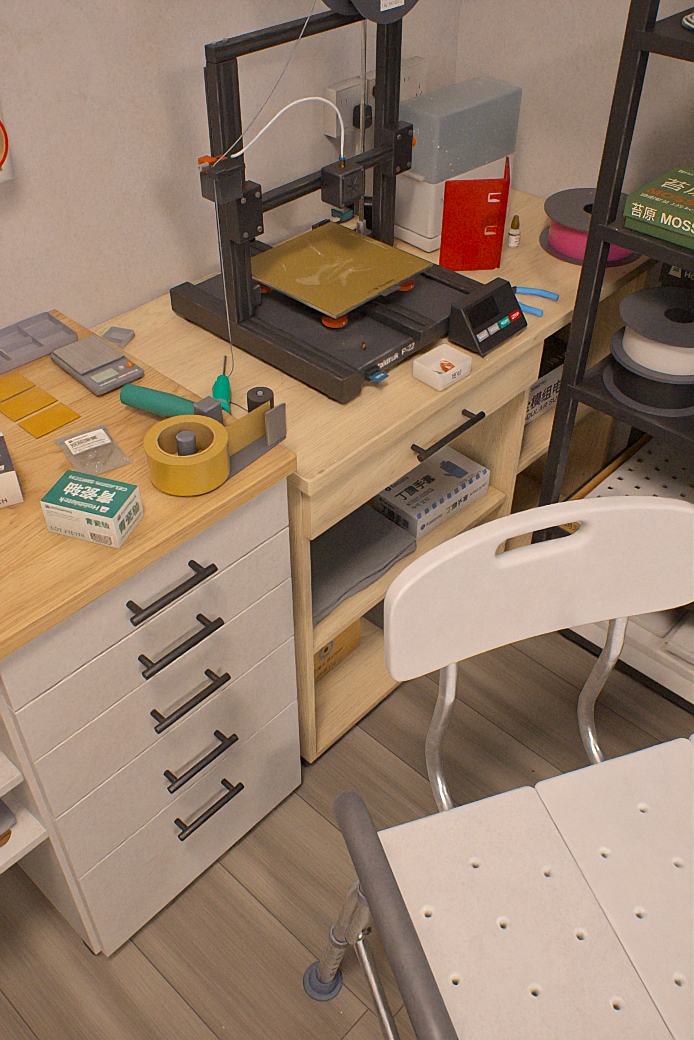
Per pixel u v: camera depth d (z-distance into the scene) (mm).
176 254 1669
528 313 1626
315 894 1616
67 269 1517
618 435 2176
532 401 1945
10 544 1104
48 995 1491
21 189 1394
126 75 1435
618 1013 1018
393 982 1508
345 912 1242
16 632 1004
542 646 2031
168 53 1471
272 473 1210
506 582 1084
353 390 1408
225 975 1515
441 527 1812
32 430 1267
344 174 1412
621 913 1101
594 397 1649
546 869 1144
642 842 1168
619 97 1356
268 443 1237
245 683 1426
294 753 1662
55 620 1039
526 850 1159
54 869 1374
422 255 1788
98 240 1535
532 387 1916
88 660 1129
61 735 1157
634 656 1937
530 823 1187
